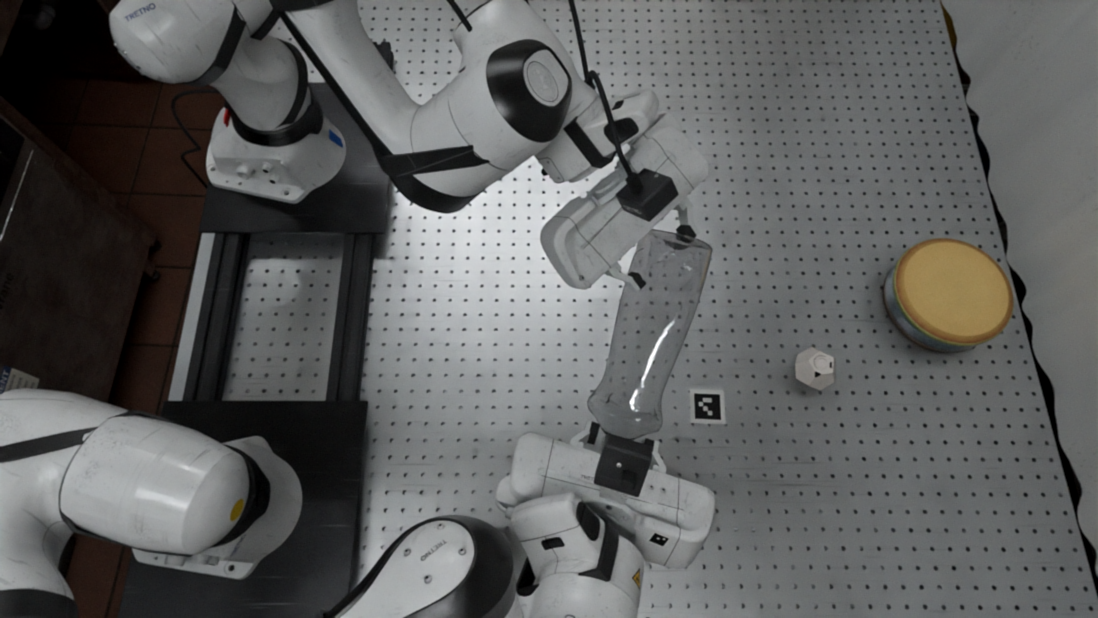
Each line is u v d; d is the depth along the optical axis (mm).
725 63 1305
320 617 486
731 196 1202
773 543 996
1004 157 1184
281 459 985
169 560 883
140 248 1958
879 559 990
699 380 1082
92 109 2358
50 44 2240
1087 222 1004
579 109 674
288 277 1140
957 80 1295
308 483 976
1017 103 1154
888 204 1199
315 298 1127
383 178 1156
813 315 1123
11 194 1495
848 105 1273
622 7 1352
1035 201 1116
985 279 1084
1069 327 1033
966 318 1060
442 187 645
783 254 1162
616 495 630
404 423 1054
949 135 1251
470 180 638
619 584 570
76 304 1706
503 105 577
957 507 1017
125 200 2233
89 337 1758
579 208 708
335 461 987
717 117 1261
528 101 583
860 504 1017
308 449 993
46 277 1603
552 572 581
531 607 579
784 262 1157
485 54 599
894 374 1089
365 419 1010
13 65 2420
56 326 1641
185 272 2144
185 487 602
